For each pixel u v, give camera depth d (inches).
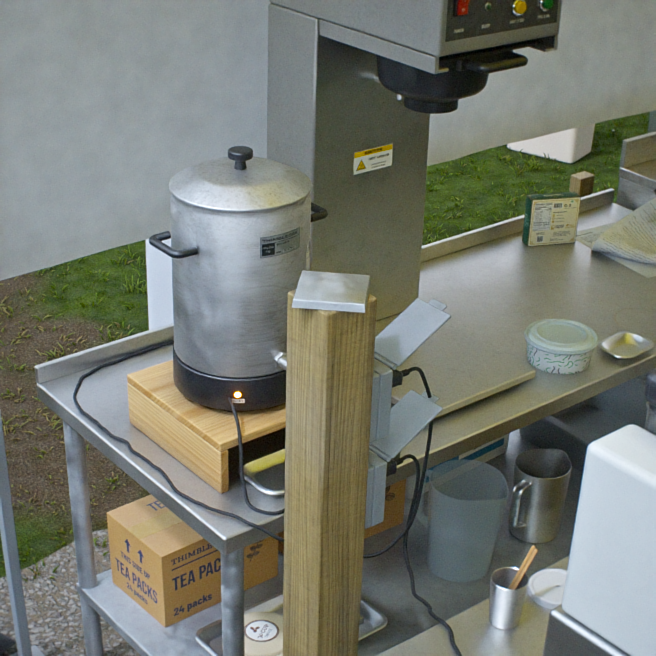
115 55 99.68
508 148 243.72
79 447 106.37
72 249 104.68
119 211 106.16
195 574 108.98
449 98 93.38
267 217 85.88
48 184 100.64
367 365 75.66
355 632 85.66
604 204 140.23
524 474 117.67
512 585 81.48
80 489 108.31
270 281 88.06
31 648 120.04
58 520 138.46
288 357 76.22
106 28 98.19
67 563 131.79
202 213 85.90
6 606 125.39
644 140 139.87
